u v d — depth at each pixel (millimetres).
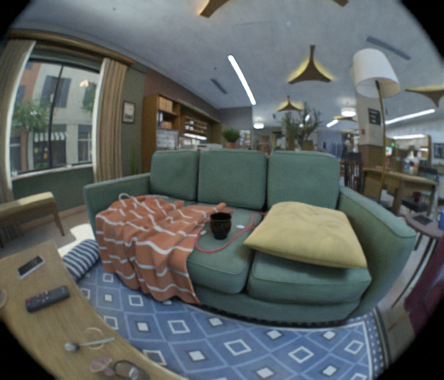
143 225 620
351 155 923
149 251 522
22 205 522
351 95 2819
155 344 332
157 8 971
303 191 770
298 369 160
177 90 3569
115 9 719
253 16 1212
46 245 309
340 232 336
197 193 1119
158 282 498
